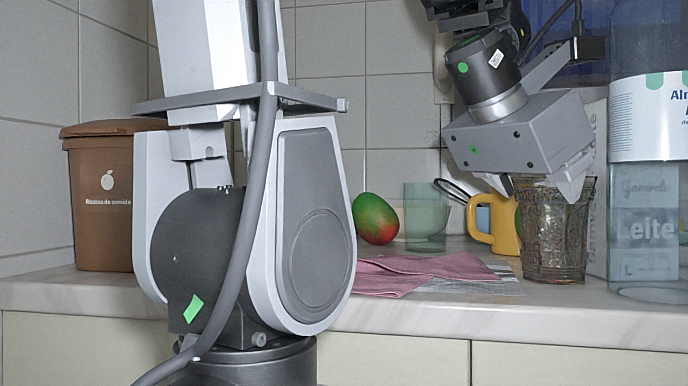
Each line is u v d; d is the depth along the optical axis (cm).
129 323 51.3
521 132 44.5
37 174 60.5
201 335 19.8
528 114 44.9
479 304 42.5
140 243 23.0
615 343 40.0
